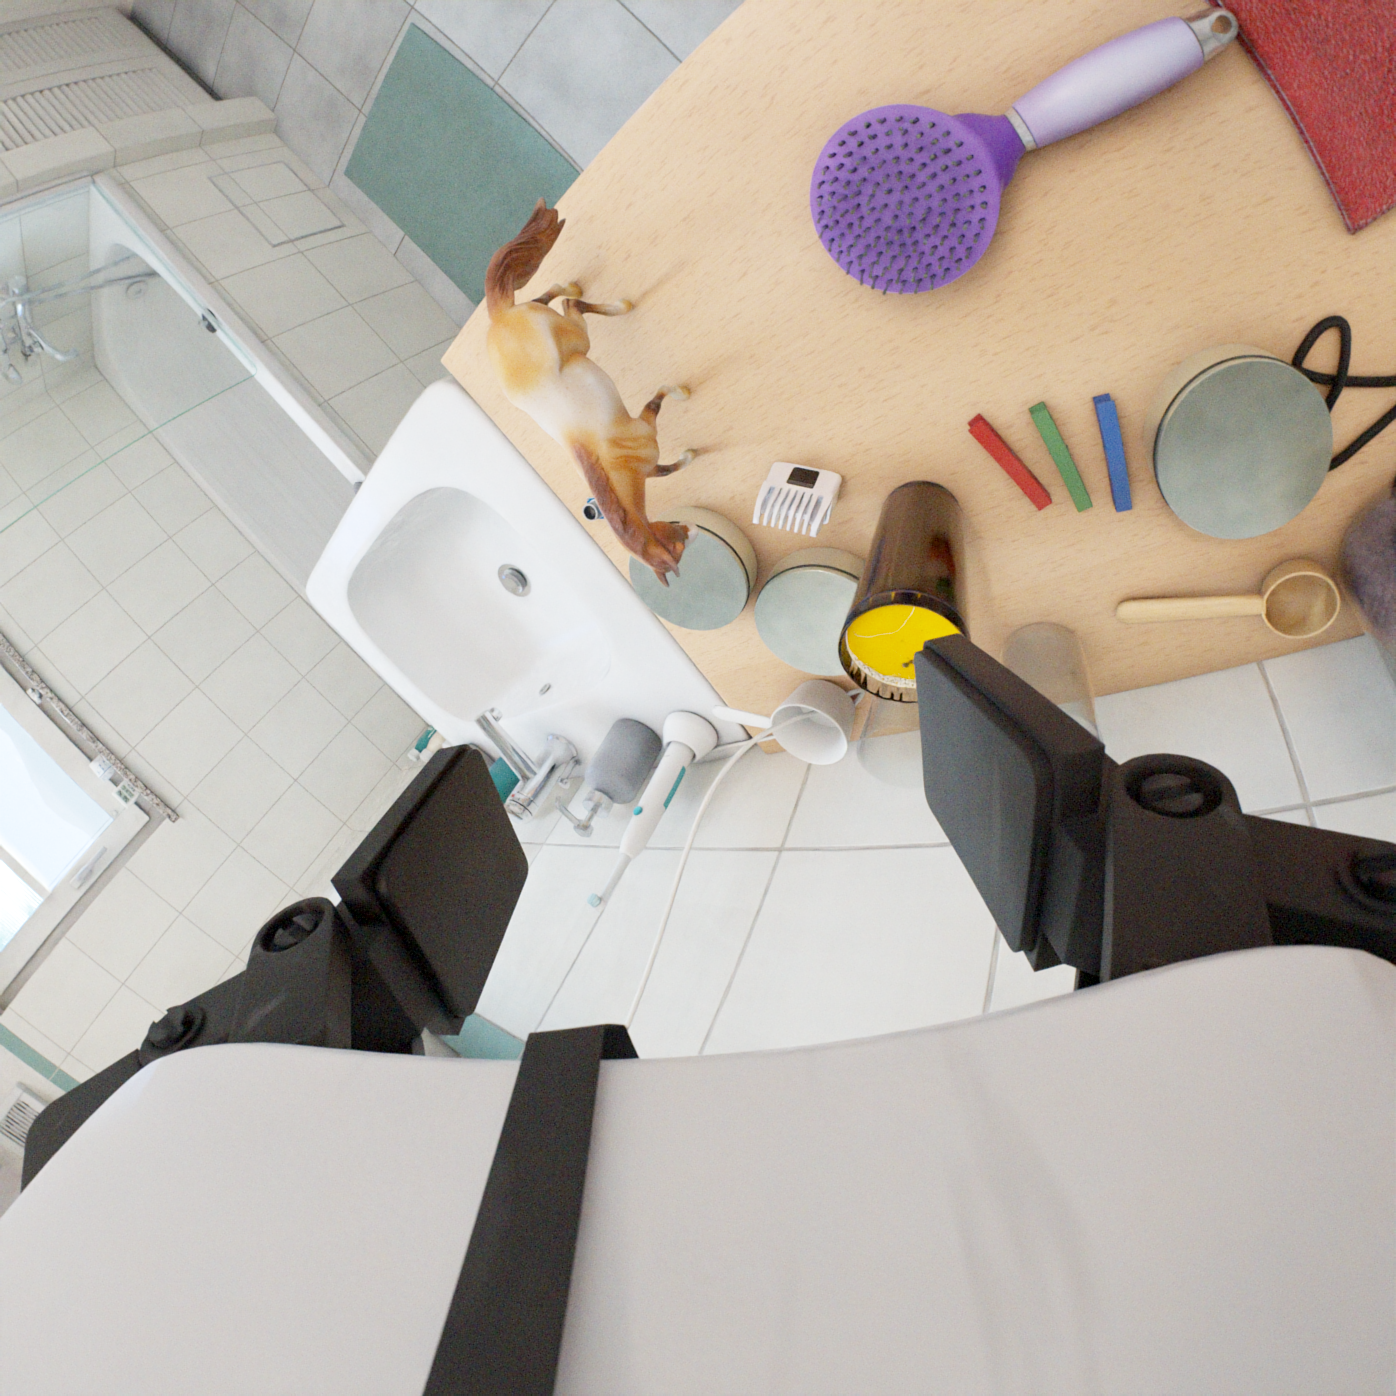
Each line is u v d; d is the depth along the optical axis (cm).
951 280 22.7
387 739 177.4
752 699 56.2
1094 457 25.8
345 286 118.6
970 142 17.3
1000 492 30.6
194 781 139.5
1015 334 24.2
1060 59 13.5
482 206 109.8
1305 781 19.2
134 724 132.5
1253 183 11.6
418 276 131.5
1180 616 26.6
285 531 163.4
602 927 57.8
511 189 104.0
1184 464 20.6
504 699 93.4
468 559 86.2
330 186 120.3
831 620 40.8
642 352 36.9
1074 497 27.0
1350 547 17.1
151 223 88.8
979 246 20.7
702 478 41.8
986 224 19.7
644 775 66.7
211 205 99.4
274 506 162.4
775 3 17.8
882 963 34.3
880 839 42.4
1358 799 15.9
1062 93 13.5
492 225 112.5
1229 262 14.8
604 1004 48.9
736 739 61.9
